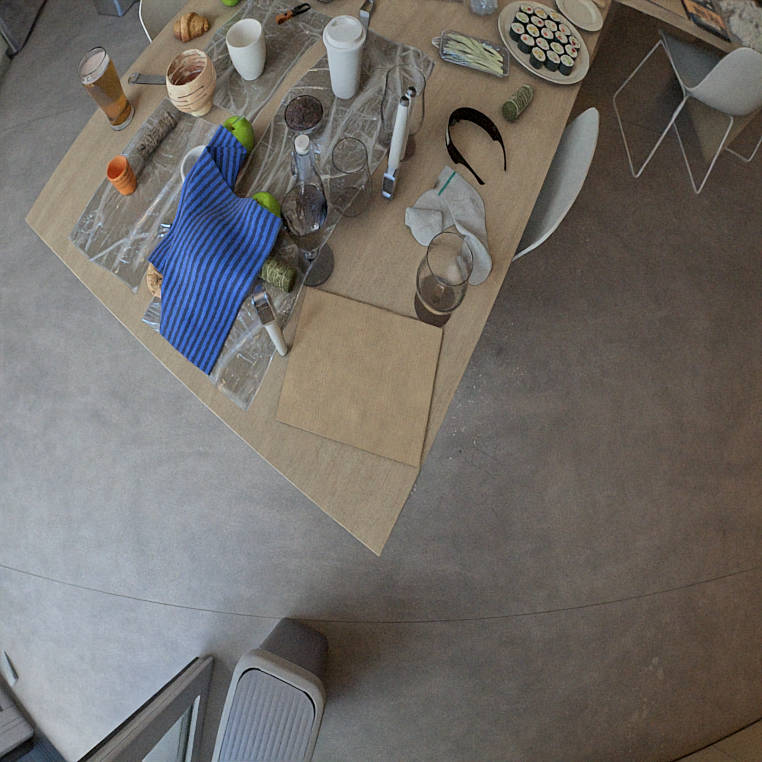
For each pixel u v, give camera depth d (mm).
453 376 727
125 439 1429
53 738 1180
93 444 1419
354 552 1389
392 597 1363
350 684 1300
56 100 1758
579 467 1468
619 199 1719
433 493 1435
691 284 1653
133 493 1393
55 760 1158
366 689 1299
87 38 1856
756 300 1667
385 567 1382
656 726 1270
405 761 1250
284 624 1245
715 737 1248
